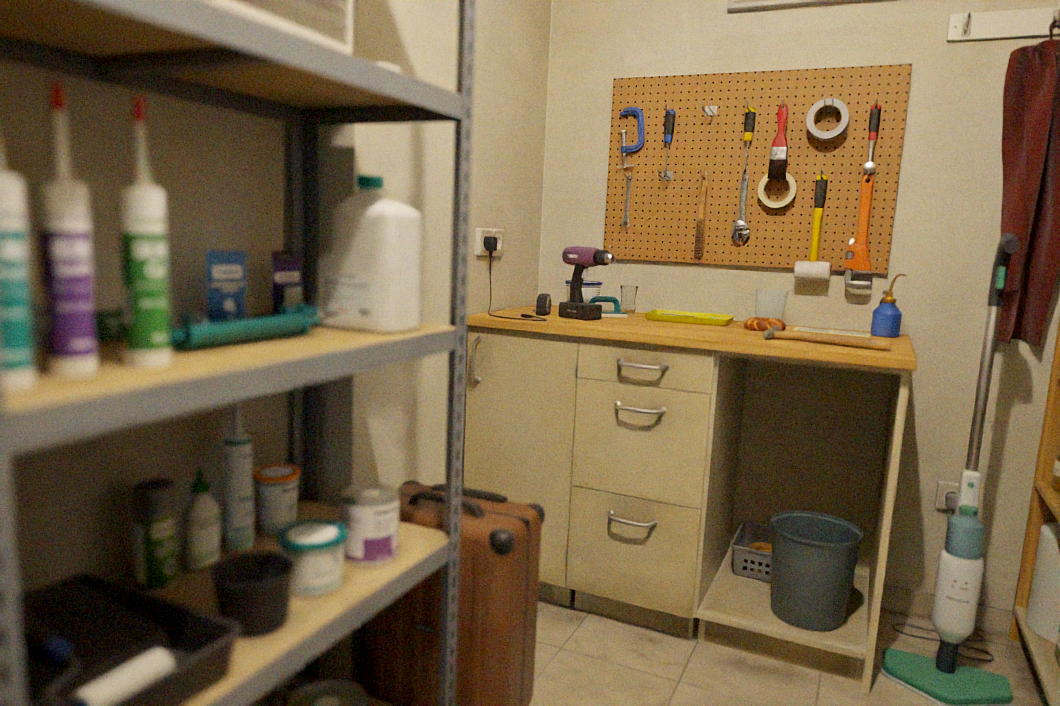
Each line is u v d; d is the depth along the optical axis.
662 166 2.515
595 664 2.028
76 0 0.841
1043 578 2.047
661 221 2.540
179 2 0.813
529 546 1.623
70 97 1.135
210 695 0.976
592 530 2.200
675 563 2.104
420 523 1.598
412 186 1.766
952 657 1.985
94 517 1.246
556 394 2.193
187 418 1.397
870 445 2.354
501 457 2.298
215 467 1.470
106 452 1.253
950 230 2.207
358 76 1.094
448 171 1.904
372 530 1.361
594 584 2.219
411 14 1.691
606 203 2.613
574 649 2.097
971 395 2.239
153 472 1.341
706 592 2.227
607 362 2.113
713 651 2.118
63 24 0.950
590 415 2.156
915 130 2.212
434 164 1.842
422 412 1.914
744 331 2.177
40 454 1.152
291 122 1.528
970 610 1.940
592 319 2.293
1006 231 2.058
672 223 2.525
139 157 0.893
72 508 1.209
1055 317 2.126
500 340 2.248
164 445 1.357
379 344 1.212
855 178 2.275
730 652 2.116
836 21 2.263
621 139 2.562
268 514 1.478
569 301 2.357
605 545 2.188
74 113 1.143
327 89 1.321
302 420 1.658
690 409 2.030
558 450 2.213
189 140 1.335
